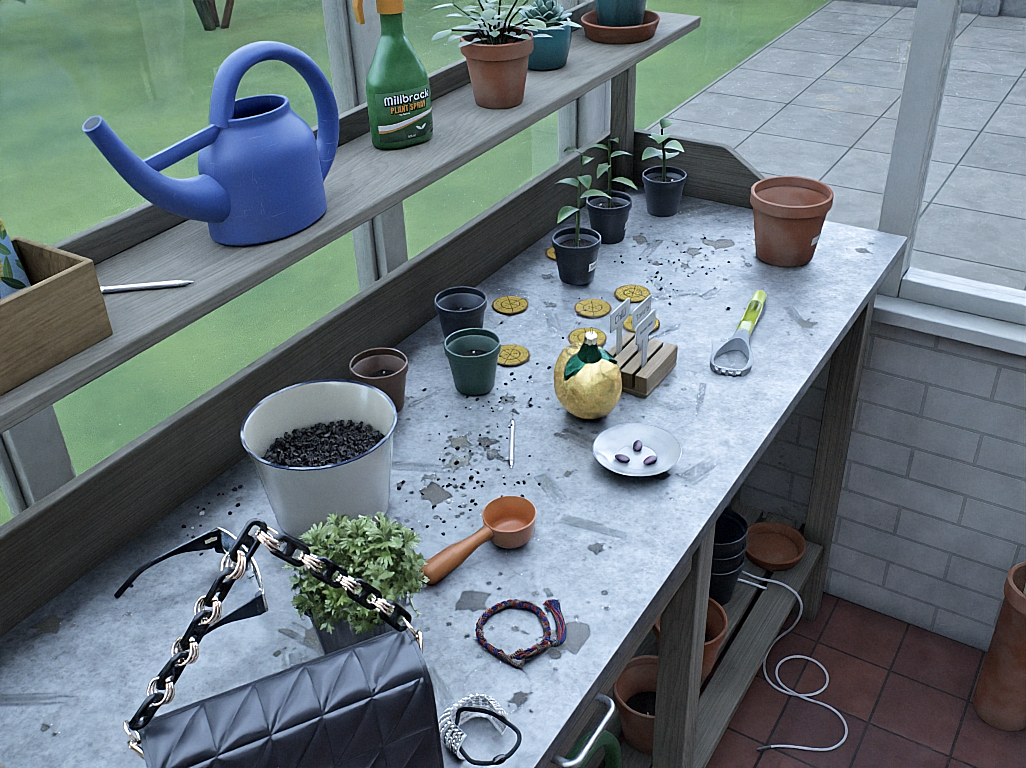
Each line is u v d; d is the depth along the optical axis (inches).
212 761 30.17
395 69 50.18
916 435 79.98
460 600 43.73
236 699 31.31
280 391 48.63
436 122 55.34
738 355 59.33
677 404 55.40
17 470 45.75
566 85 59.97
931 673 84.49
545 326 62.77
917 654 86.18
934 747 78.63
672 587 50.61
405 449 52.78
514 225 69.34
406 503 49.19
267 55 41.63
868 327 74.89
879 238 71.40
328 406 49.74
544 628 41.87
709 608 74.35
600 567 45.15
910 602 87.91
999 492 78.58
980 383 75.20
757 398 55.64
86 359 35.94
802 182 69.20
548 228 73.52
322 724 31.31
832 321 62.20
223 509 49.25
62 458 47.02
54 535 43.70
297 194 43.28
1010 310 72.47
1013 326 72.50
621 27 65.83
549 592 43.98
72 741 38.41
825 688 83.50
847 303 63.97
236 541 28.84
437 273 62.98
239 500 49.78
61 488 43.99
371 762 32.61
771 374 57.56
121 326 37.82
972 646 86.70
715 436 52.89
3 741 38.53
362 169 50.01
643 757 68.56
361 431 49.49
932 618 87.50
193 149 40.61
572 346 53.78
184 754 29.96
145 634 42.72
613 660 41.24
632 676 70.00
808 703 82.32
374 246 63.50
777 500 90.25
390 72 50.12
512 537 45.40
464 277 65.73
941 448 79.38
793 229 66.29
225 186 41.59
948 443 78.86
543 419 54.62
